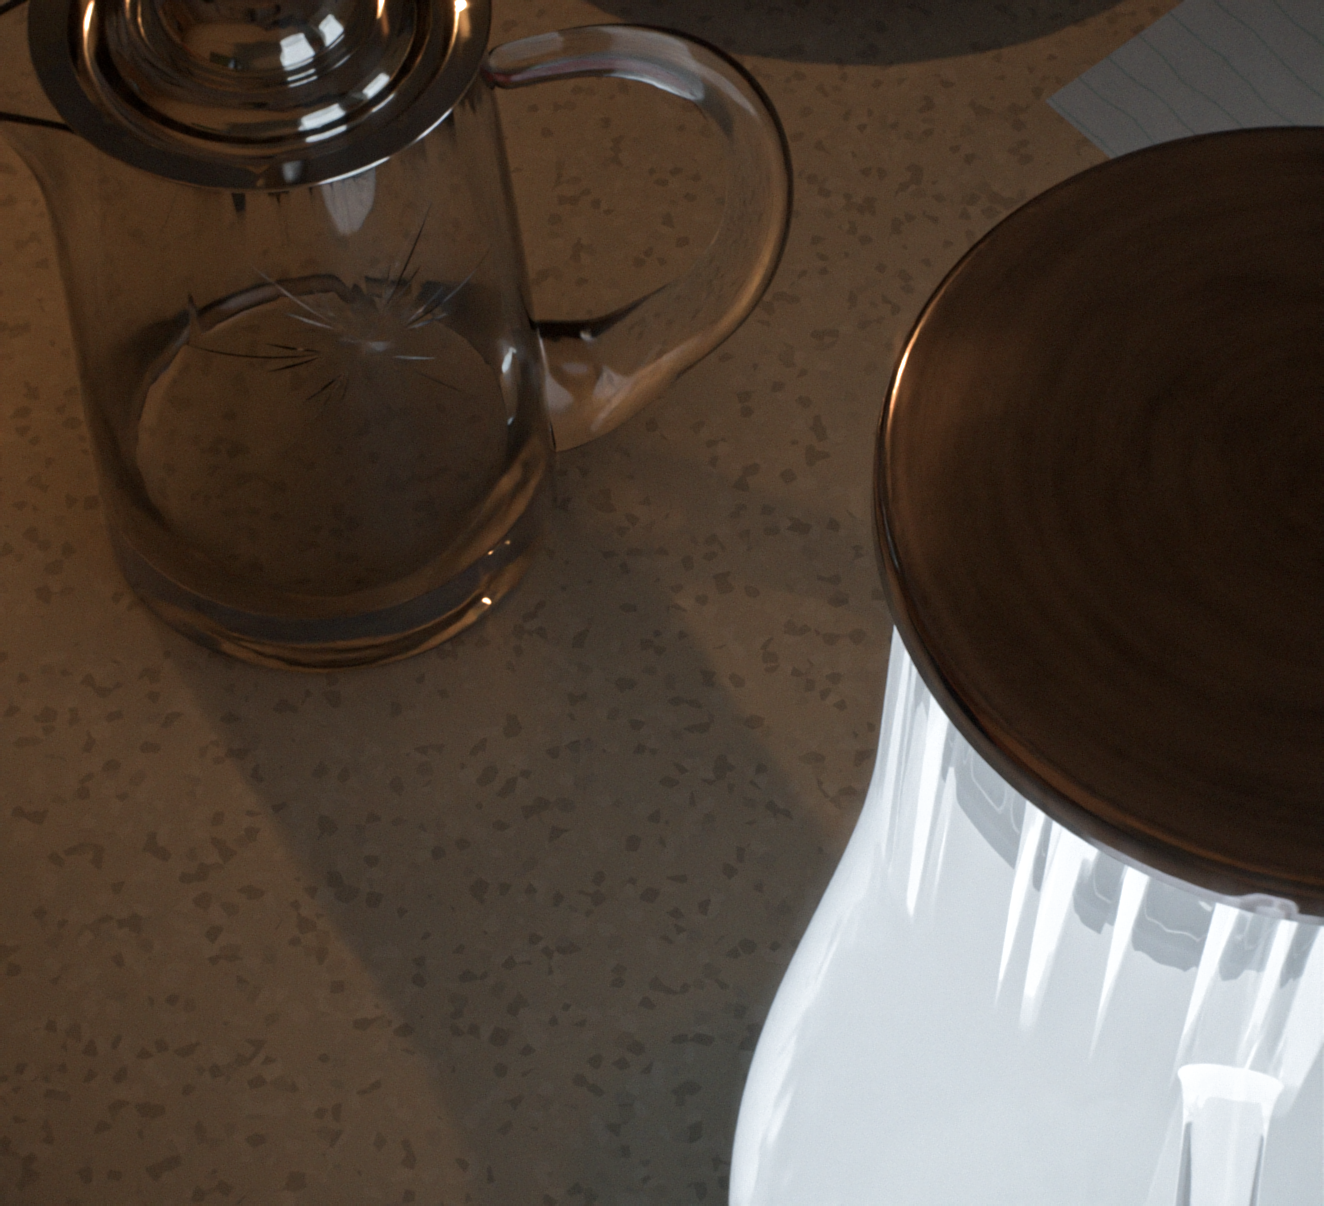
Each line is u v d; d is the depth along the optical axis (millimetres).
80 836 580
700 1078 555
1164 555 312
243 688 597
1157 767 299
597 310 646
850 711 595
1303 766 299
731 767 588
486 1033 559
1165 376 324
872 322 644
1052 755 300
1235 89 423
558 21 688
